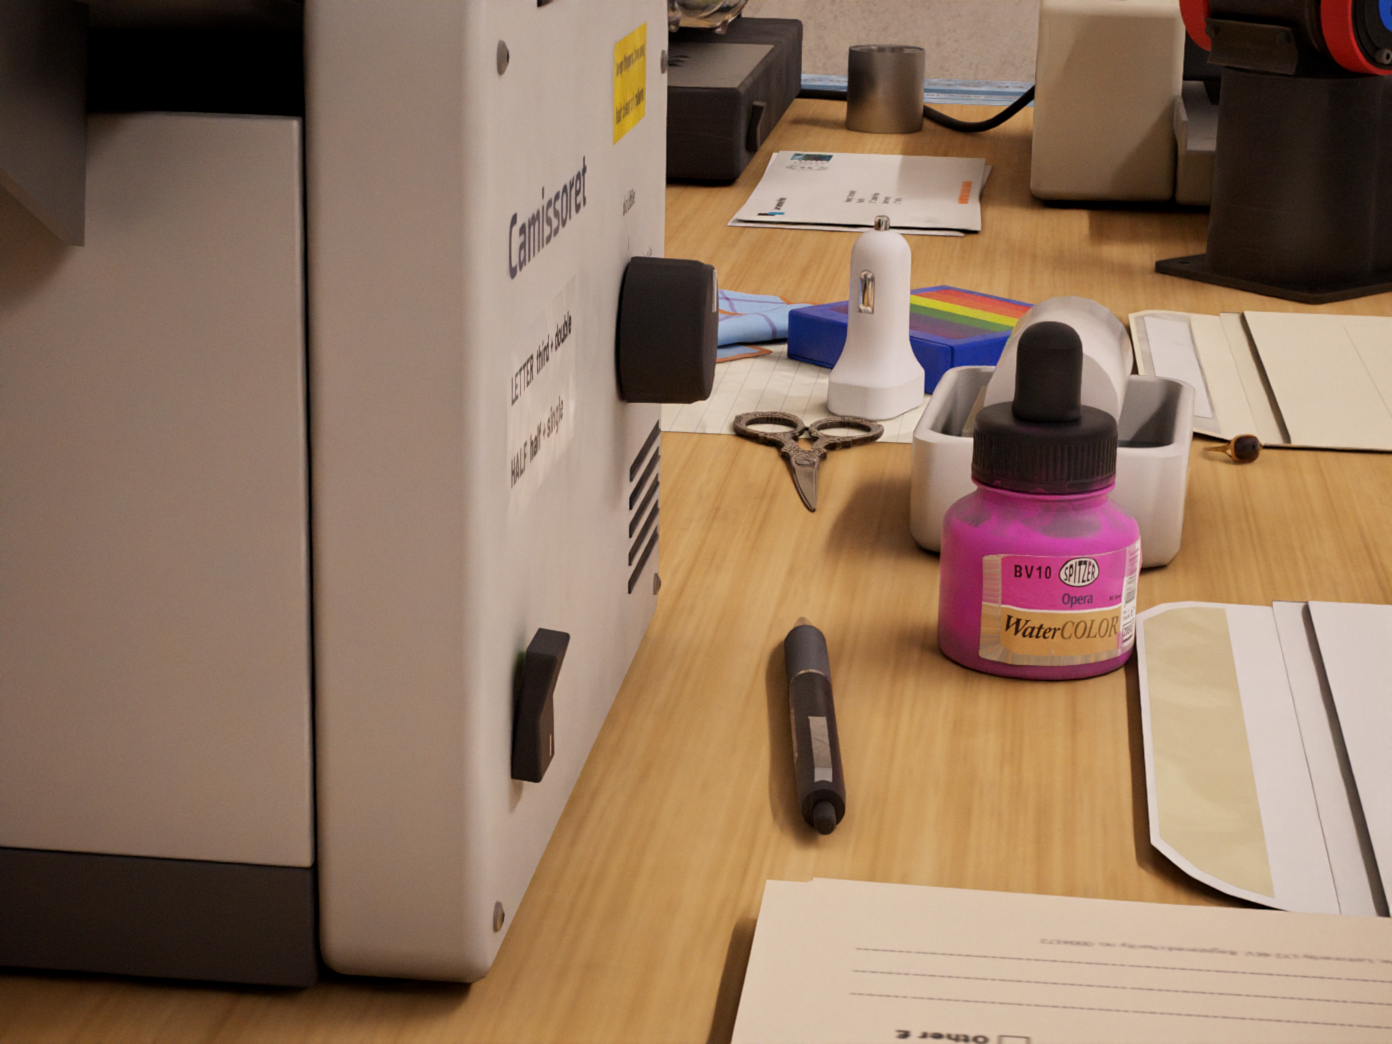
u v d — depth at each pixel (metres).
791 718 0.683
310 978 0.537
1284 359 1.082
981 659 0.731
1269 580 0.818
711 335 0.670
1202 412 0.999
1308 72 1.206
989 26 2.388
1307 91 1.200
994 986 0.535
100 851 0.535
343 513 0.511
